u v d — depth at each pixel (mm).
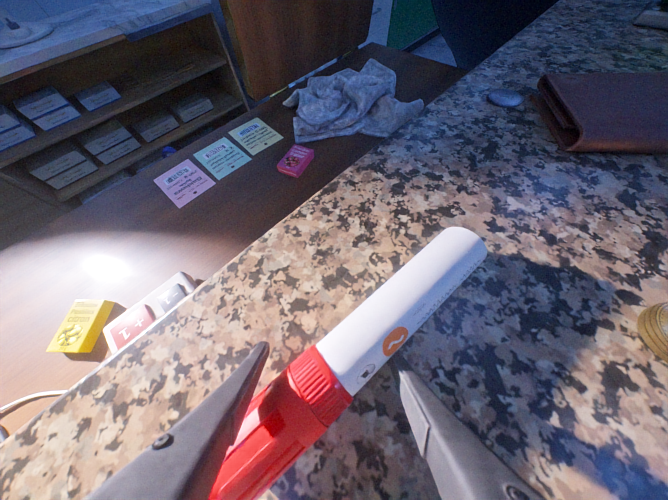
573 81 162
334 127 408
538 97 179
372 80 417
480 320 103
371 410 90
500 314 104
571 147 144
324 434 87
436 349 99
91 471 87
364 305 92
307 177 366
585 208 128
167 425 92
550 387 89
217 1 1127
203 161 405
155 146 1226
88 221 354
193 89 1477
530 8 413
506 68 209
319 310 111
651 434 80
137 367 104
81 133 1123
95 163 1183
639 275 108
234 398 62
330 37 508
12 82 989
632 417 83
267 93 489
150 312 244
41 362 252
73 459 89
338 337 83
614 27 233
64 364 249
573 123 150
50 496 84
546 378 91
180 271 270
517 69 207
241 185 368
